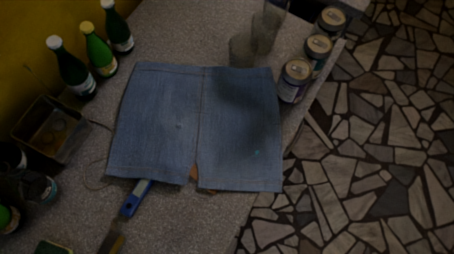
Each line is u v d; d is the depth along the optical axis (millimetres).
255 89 880
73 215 778
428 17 2034
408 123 1790
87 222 773
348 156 1722
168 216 780
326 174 1688
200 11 986
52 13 762
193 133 842
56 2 757
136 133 846
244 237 1577
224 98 881
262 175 813
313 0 1069
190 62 925
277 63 927
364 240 1578
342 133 1765
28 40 742
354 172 1693
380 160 1715
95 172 814
